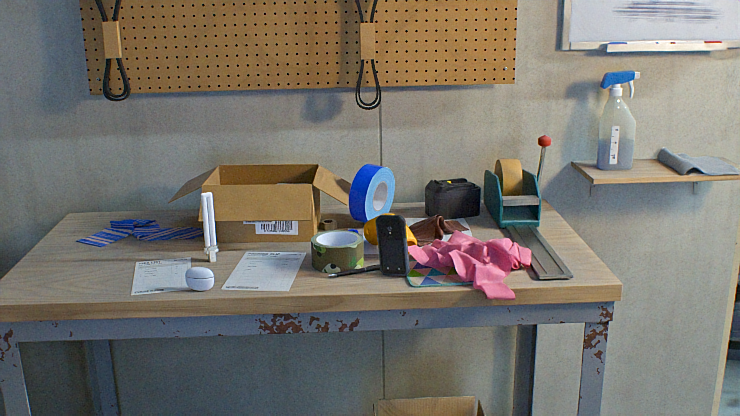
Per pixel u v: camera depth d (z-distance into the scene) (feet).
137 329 5.083
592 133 6.948
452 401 6.766
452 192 6.377
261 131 6.812
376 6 6.359
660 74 6.811
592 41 6.648
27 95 6.624
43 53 6.523
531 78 6.774
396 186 7.018
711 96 6.892
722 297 7.507
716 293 7.491
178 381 7.521
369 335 7.459
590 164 6.873
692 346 7.657
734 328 10.270
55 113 6.682
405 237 5.187
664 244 7.308
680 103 6.899
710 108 6.925
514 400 7.520
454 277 5.235
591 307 5.180
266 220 5.713
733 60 6.801
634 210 7.190
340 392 7.634
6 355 5.121
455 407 6.781
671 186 7.135
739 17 6.645
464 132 6.894
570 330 7.539
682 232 7.279
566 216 7.178
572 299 5.119
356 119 6.817
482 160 6.980
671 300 7.491
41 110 6.668
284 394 7.614
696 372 7.751
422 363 7.576
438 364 7.587
